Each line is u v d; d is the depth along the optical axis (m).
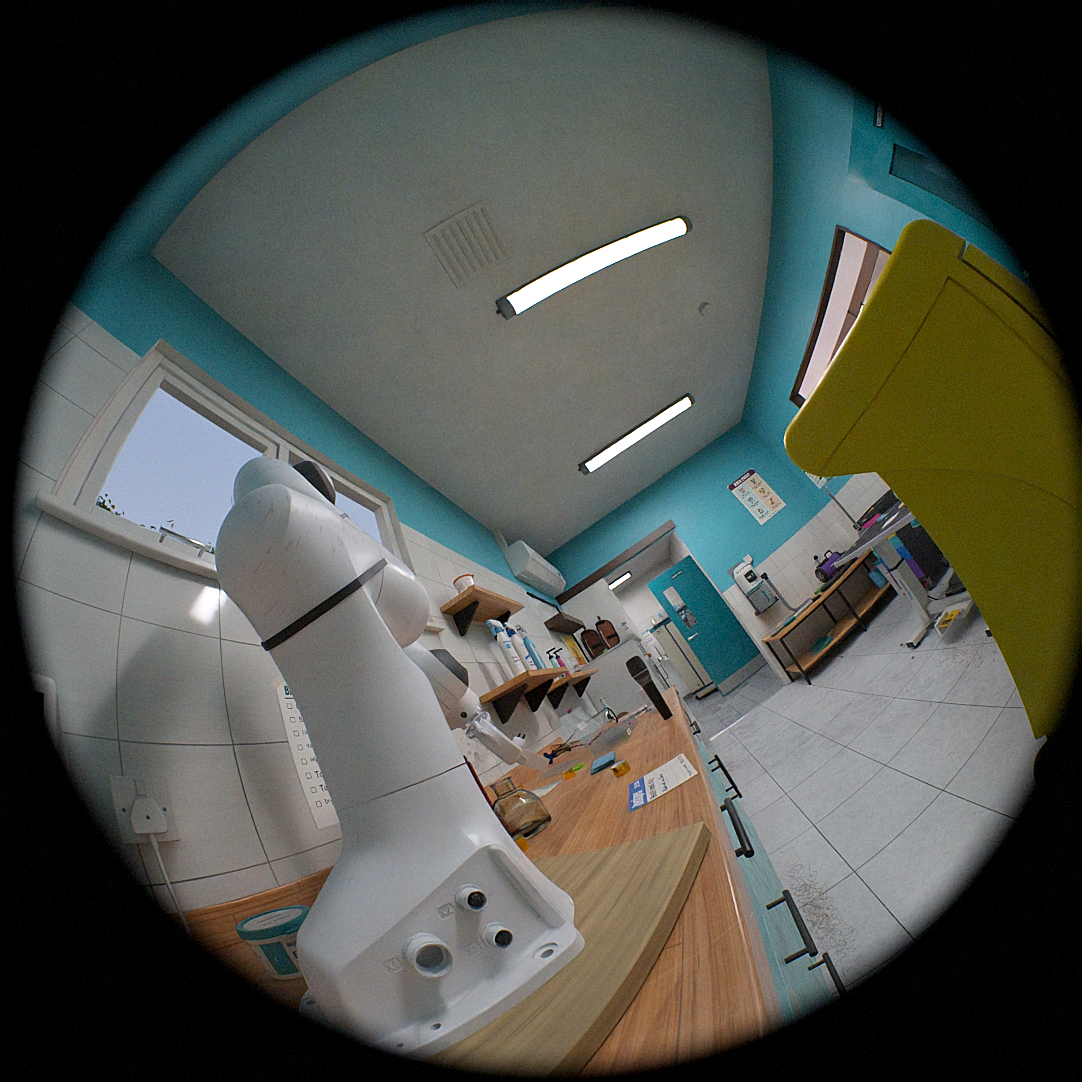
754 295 2.059
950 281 0.231
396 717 0.189
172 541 0.423
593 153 0.897
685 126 0.815
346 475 1.262
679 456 3.670
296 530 0.188
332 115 0.391
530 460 2.505
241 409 0.786
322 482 0.472
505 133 0.720
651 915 0.110
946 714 0.666
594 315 1.717
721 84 0.566
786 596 2.960
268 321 0.896
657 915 0.108
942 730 0.625
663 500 3.747
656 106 0.706
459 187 0.865
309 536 0.197
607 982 0.067
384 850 0.127
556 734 1.485
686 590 4.750
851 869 0.462
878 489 2.166
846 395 0.529
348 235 0.824
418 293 1.184
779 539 3.168
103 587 0.217
